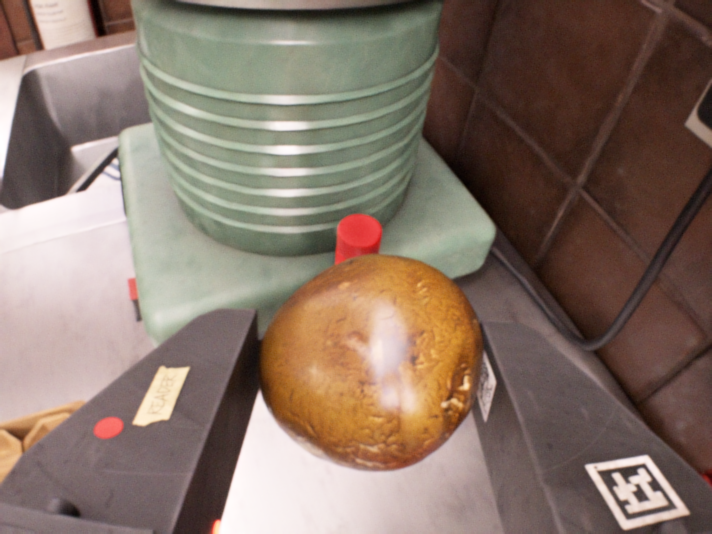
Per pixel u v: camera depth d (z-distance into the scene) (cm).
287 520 28.9
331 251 33.8
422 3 24.4
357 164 28.2
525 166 42.1
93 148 75.6
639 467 7.9
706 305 28.5
